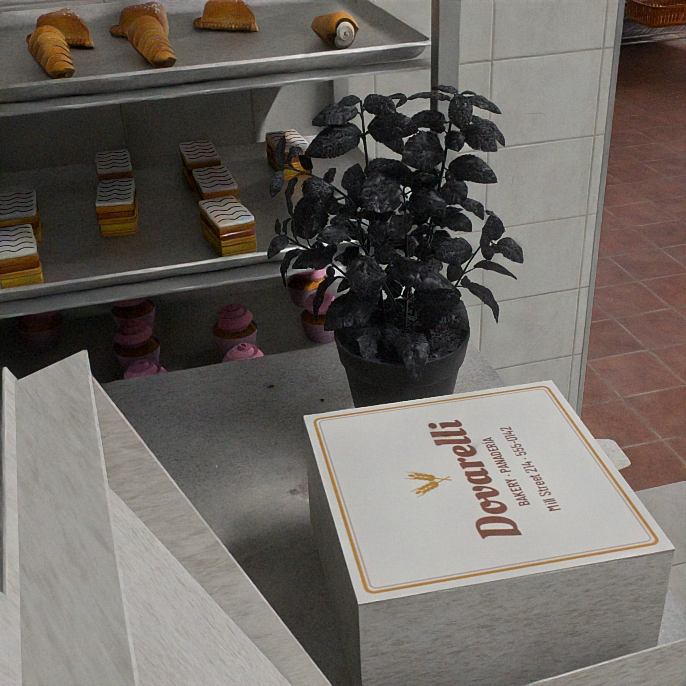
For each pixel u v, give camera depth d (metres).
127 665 0.207
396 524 0.648
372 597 0.591
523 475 0.689
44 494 0.271
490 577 0.602
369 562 0.617
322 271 1.480
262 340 1.412
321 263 0.823
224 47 1.139
